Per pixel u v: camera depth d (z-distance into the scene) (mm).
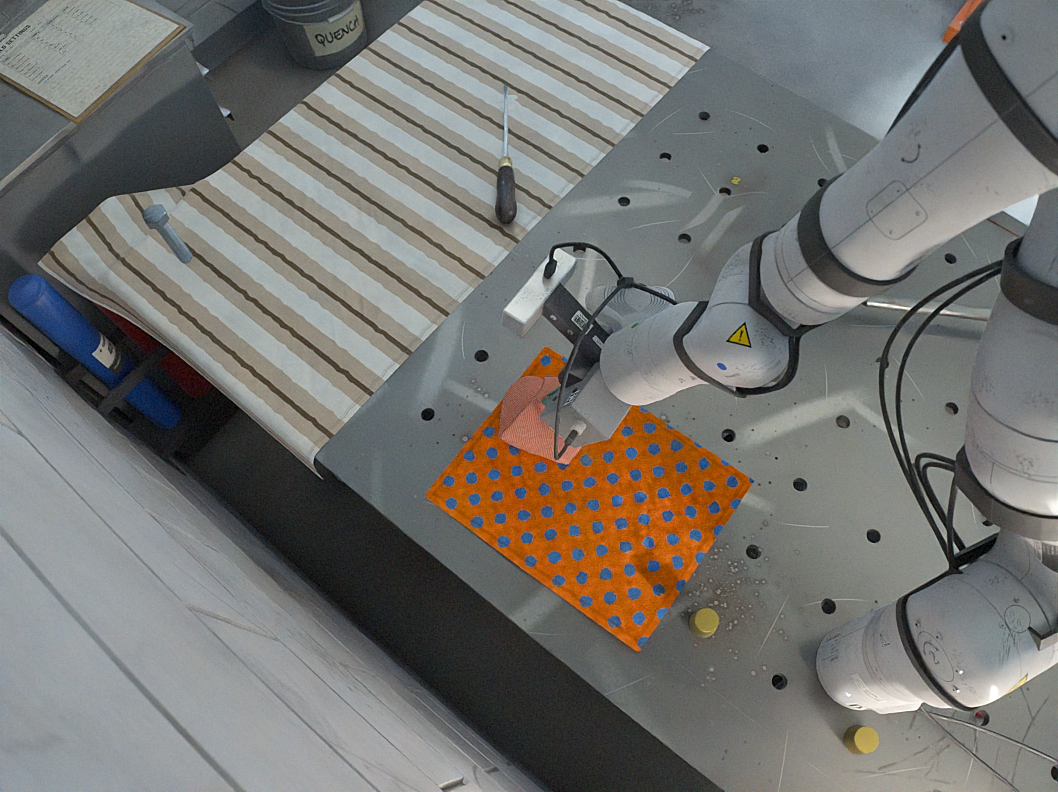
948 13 2399
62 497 514
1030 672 519
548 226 1058
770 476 908
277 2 2131
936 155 348
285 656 662
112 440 1082
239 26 2380
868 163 397
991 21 295
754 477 908
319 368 982
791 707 805
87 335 1196
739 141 1108
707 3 2432
